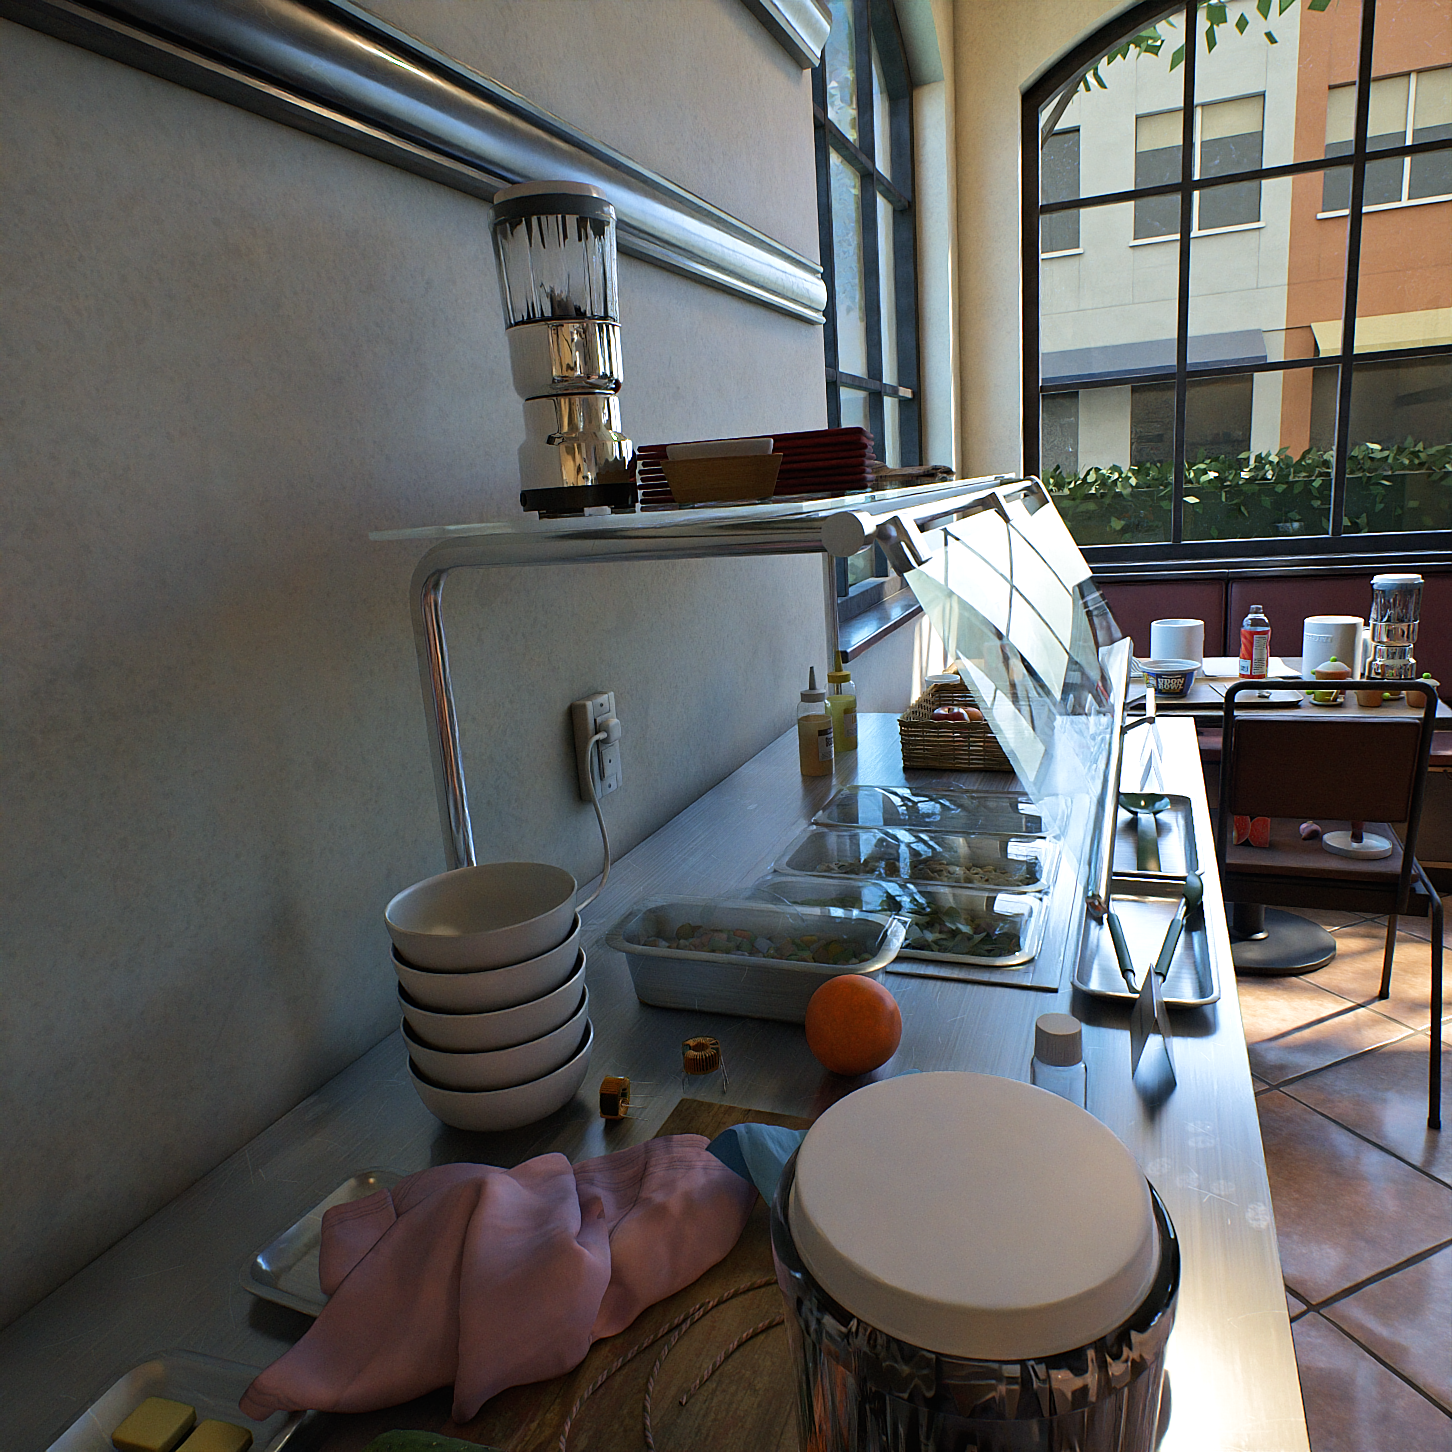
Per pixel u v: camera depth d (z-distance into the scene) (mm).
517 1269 557
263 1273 633
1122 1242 259
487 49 1038
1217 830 2152
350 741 878
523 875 831
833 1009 789
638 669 1374
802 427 1999
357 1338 559
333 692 859
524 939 716
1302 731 1986
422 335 955
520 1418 526
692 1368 548
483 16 1031
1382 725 1931
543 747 1161
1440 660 3228
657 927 1002
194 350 728
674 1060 850
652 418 1398
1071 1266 252
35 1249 635
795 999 877
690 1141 710
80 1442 525
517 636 1108
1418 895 2079
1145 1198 272
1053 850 1228
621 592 1325
